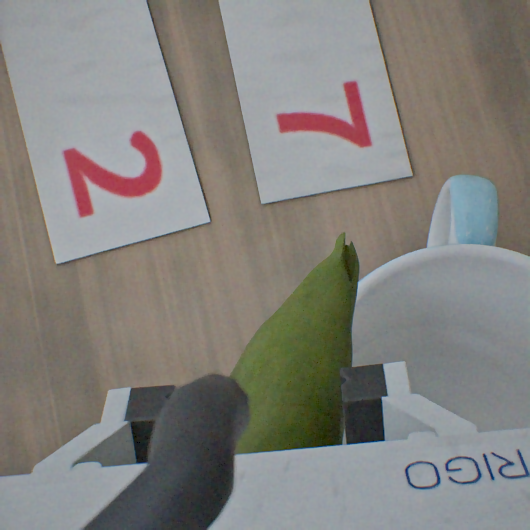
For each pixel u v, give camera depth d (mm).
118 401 277
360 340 422
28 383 435
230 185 462
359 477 223
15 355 438
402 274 387
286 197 460
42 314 443
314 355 289
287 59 478
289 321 295
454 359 440
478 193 398
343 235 311
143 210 456
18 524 222
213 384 111
